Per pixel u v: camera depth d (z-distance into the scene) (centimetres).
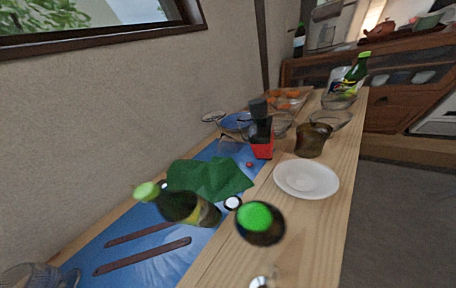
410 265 63.5
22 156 25.5
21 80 22.9
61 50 24.6
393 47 63.4
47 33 26.0
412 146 86.6
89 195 35.6
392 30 67.3
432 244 67.0
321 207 27.7
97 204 37.8
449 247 65.0
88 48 27.3
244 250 25.0
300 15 96.5
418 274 60.9
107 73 30.6
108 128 34.0
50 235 32.3
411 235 71.3
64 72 26.0
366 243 72.9
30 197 27.9
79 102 28.8
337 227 24.5
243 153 47.1
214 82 56.0
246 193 34.4
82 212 35.7
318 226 25.3
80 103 28.9
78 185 33.2
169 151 50.2
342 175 32.1
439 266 61.3
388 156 97.6
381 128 95.6
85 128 30.8
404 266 63.7
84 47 26.5
